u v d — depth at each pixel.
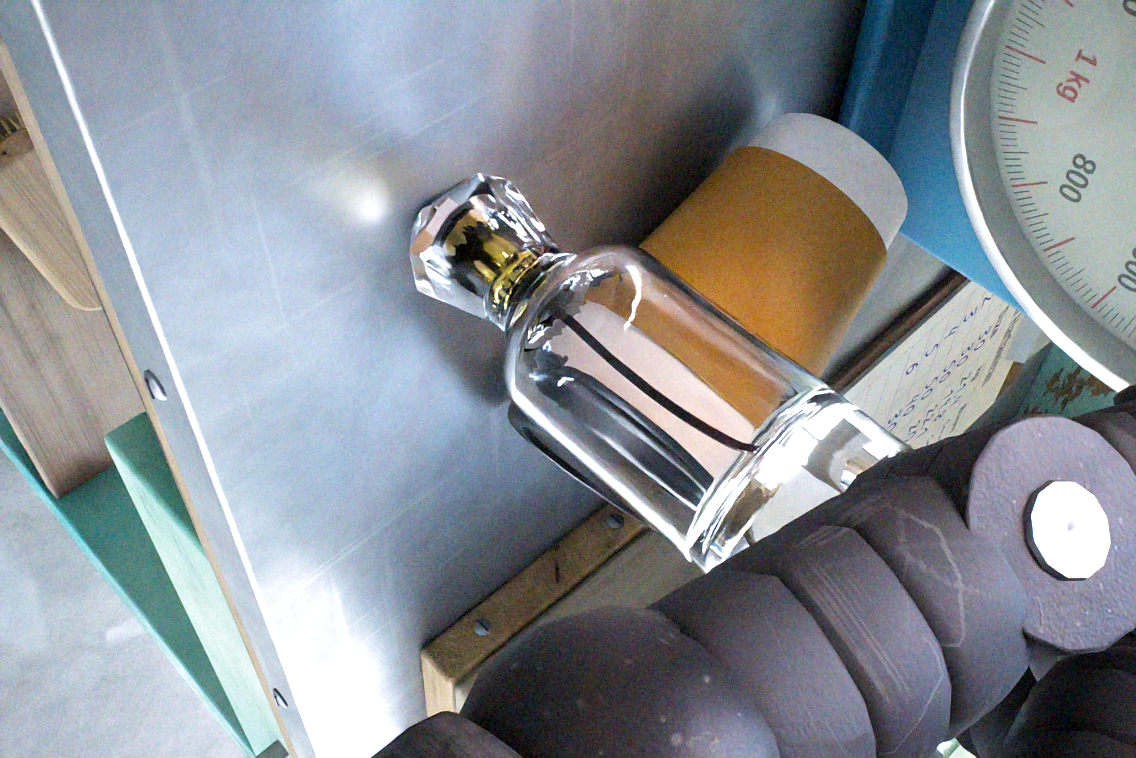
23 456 1.066
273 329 0.235
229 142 0.198
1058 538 0.082
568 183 0.278
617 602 0.389
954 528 0.080
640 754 0.066
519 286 0.233
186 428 0.241
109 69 0.174
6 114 0.786
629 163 0.292
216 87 0.190
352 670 0.352
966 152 0.335
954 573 0.078
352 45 0.205
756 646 0.073
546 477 0.367
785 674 0.072
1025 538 0.081
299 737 0.377
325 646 0.331
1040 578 0.081
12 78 0.195
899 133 0.367
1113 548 0.084
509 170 0.259
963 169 0.339
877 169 0.297
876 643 0.075
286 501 0.274
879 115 0.351
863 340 0.513
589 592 0.391
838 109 0.357
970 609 0.078
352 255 0.238
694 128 0.304
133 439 0.484
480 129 0.243
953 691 0.078
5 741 1.654
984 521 0.081
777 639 0.073
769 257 0.286
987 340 0.650
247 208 0.210
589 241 0.300
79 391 0.980
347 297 0.245
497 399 0.316
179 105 0.187
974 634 0.077
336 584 0.314
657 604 0.080
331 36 0.200
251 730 0.683
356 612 0.332
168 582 0.991
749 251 0.287
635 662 0.070
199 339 0.222
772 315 0.284
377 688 0.372
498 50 0.232
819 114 0.350
